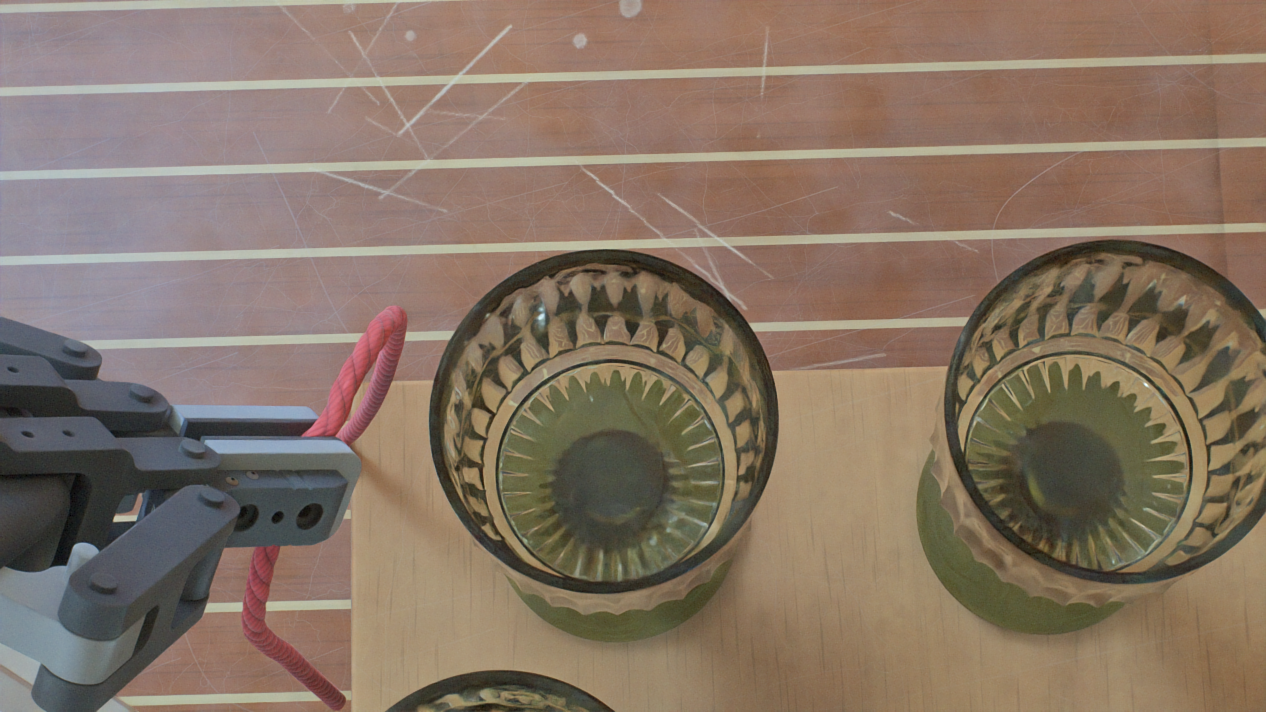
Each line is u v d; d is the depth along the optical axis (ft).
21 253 5.886
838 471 2.780
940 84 5.950
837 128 5.931
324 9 5.996
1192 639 2.742
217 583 5.734
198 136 5.938
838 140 5.925
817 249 5.875
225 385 5.822
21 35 5.988
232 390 5.820
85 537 1.784
